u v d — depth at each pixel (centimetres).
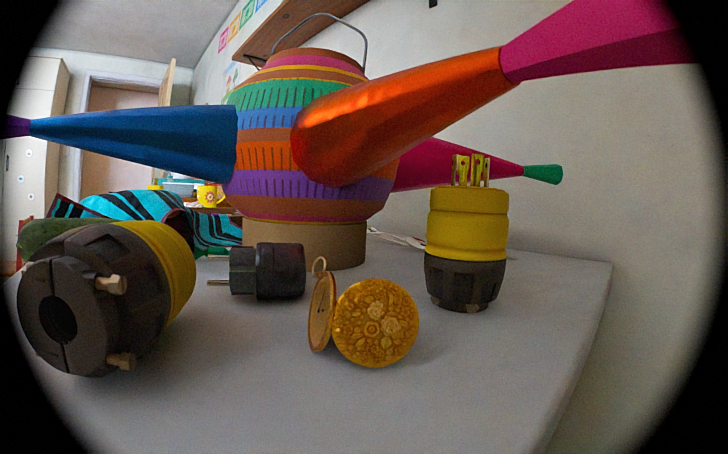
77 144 19.8
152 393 9.1
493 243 19.4
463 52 60.6
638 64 5.5
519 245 52.5
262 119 26.2
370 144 17.5
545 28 7.3
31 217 118.9
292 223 30.6
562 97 45.6
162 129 23.4
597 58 6.3
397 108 14.2
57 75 185.8
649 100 34.3
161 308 10.8
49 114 185.5
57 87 192.7
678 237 31.7
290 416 9.4
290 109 26.2
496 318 19.4
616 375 36.9
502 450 7.6
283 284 20.5
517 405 9.9
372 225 82.6
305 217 29.7
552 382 11.2
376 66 81.6
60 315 9.6
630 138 37.3
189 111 25.3
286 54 31.3
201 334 14.8
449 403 10.5
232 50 194.7
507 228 20.4
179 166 25.8
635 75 35.6
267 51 119.8
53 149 208.6
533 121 50.1
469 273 19.4
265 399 10.2
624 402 34.9
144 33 225.7
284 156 26.4
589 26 5.9
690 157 30.1
